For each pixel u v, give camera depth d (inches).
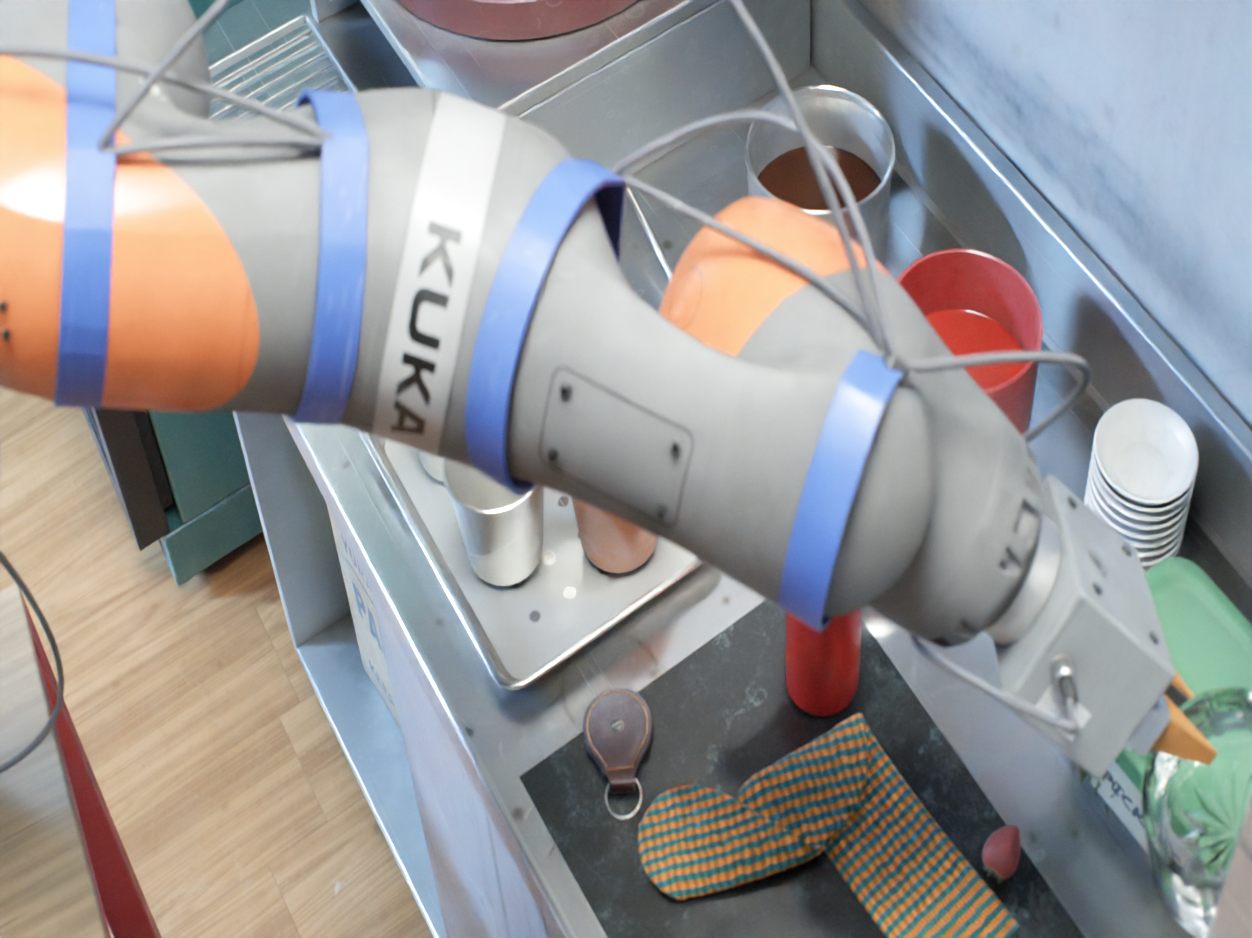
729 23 57.43
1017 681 34.59
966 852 44.28
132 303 29.86
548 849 45.22
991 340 51.29
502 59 54.93
